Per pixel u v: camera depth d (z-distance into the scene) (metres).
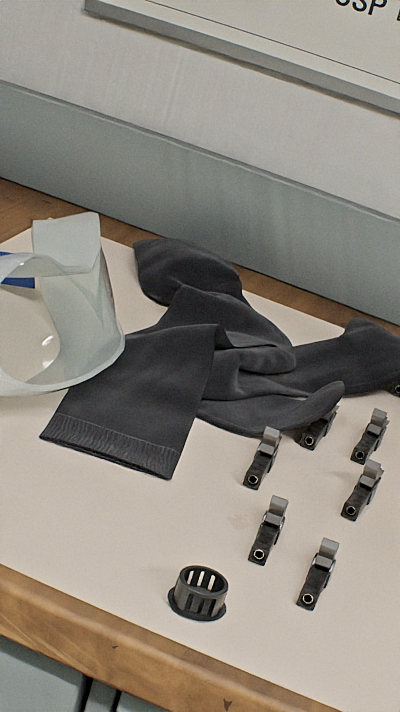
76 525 0.613
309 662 0.563
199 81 0.949
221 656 0.552
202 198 0.962
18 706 0.596
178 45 0.946
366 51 0.895
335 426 0.774
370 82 0.901
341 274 0.946
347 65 0.902
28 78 0.992
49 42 0.977
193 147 0.956
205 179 0.957
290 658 0.562
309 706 0.537
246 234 0.960
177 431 0.715
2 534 0.590
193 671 0.543
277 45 0.914
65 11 0.965
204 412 0.742
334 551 0.608
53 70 0.983
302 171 0.946
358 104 0.917
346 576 0.632
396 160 0.921
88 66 0.973
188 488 0.669
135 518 0.631
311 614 0.596
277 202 0.945
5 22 0.983
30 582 0.566
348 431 0.772
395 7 0.878
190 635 0.559
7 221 0.934
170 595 0.578
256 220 0.954
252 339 0.823
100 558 0.594
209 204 0.962
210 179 0.956
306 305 0.935
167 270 0.873
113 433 0.694
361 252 0.936
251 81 0.937
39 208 0.973
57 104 0.976
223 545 0.630
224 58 0.938
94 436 0.686
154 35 0.949
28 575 0.569
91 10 0.950
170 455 0.689
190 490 0.667
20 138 0.994
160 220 0.978
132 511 0.636
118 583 0.580
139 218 0.983
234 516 0.656
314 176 0.944
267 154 0.950
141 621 0.560
